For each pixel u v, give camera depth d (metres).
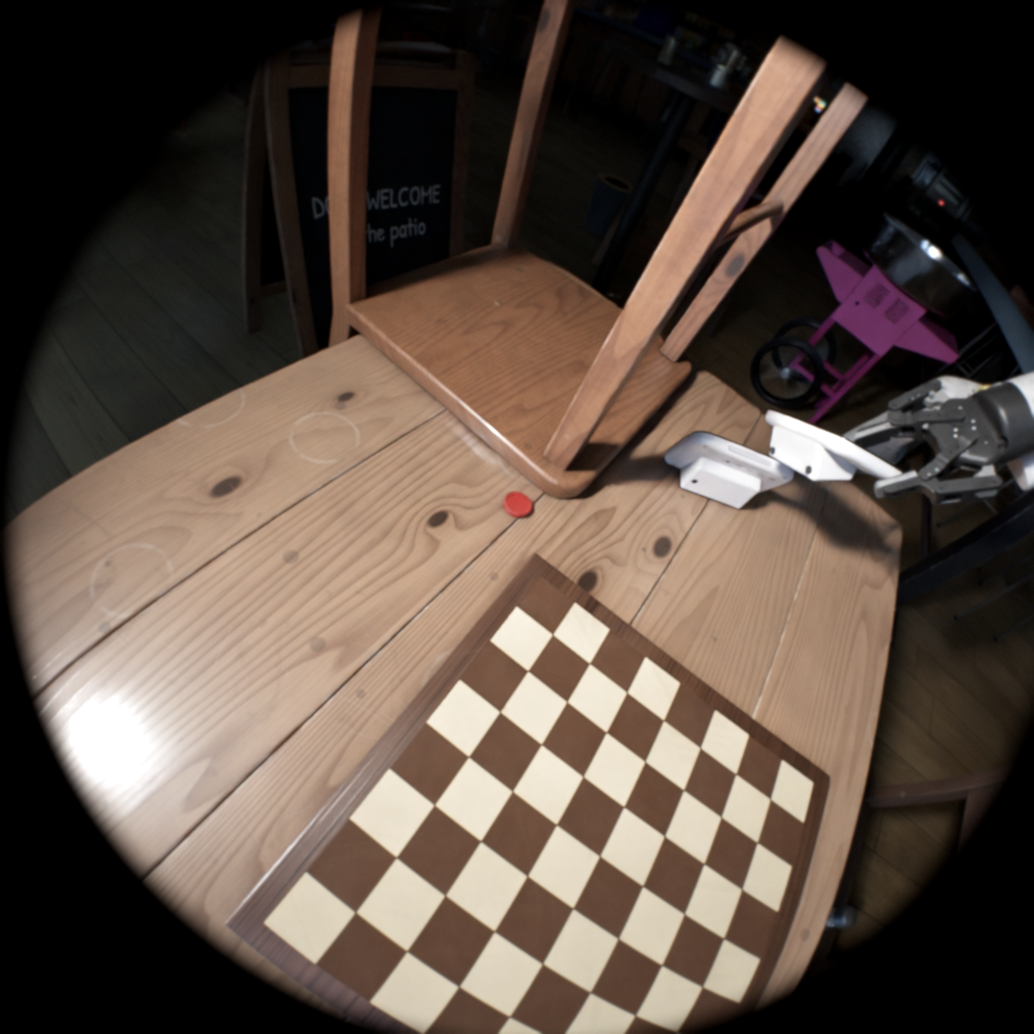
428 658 0.395
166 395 1.281
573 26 4.429
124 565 0.351
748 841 0.376
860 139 6.763
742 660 0.495
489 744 0.360
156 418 1.231
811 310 3.408
